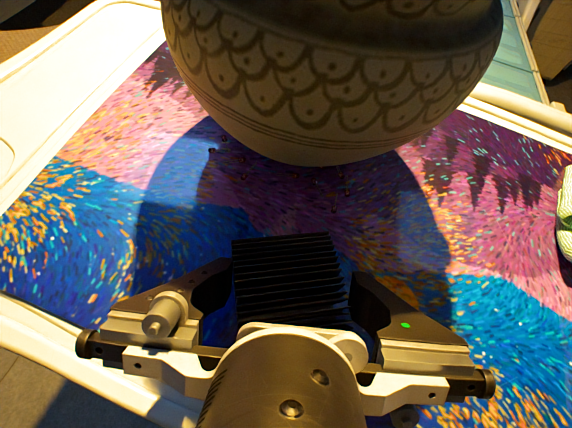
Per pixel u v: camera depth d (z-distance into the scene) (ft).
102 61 1.188
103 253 0.833
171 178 0.970
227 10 0.507
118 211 0.895
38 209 0.863
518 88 3.329
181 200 0.939
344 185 1.048
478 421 0.758
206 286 0.645
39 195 0.884
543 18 5.909
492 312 0.903
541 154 1.263
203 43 0.552
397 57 0.505
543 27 6.021
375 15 0.485
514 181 1.165
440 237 1.001
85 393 3.186
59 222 0.855
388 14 0.484
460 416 0.759
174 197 0.941
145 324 0.451
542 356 0.859
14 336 0.710
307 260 0.750
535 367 0.841
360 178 1.071
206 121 1.098
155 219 0.899
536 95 3.324
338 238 0.950
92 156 0.969
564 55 6.346
